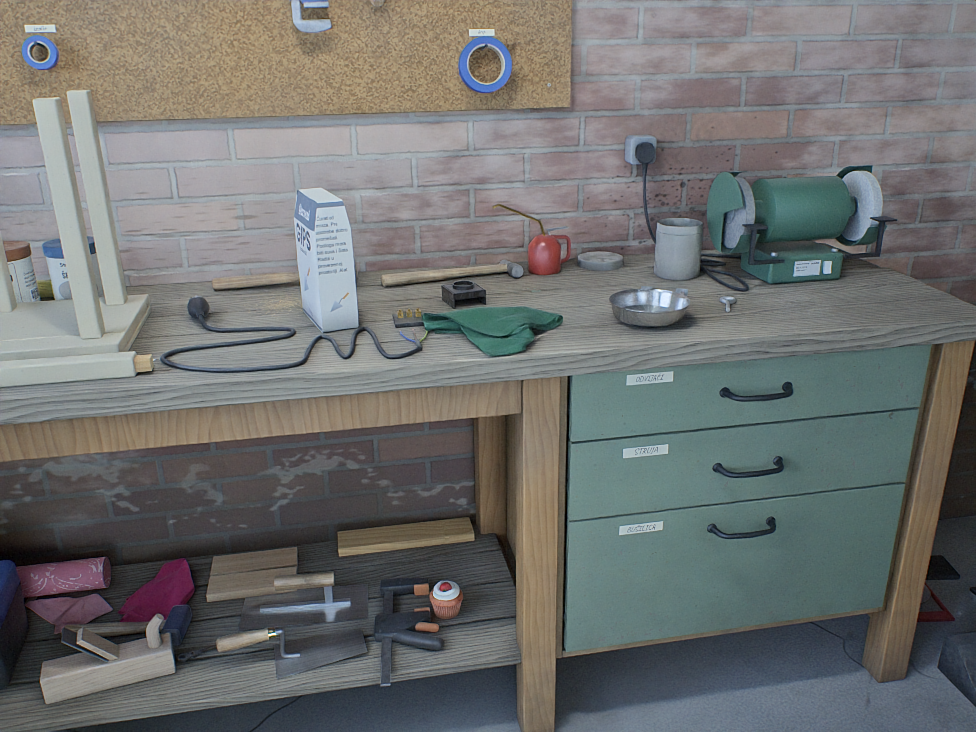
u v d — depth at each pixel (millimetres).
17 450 1411
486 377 1460
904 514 1836
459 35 1836
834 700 1937
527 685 1785
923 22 2052
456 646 1806
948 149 2186
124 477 2084
